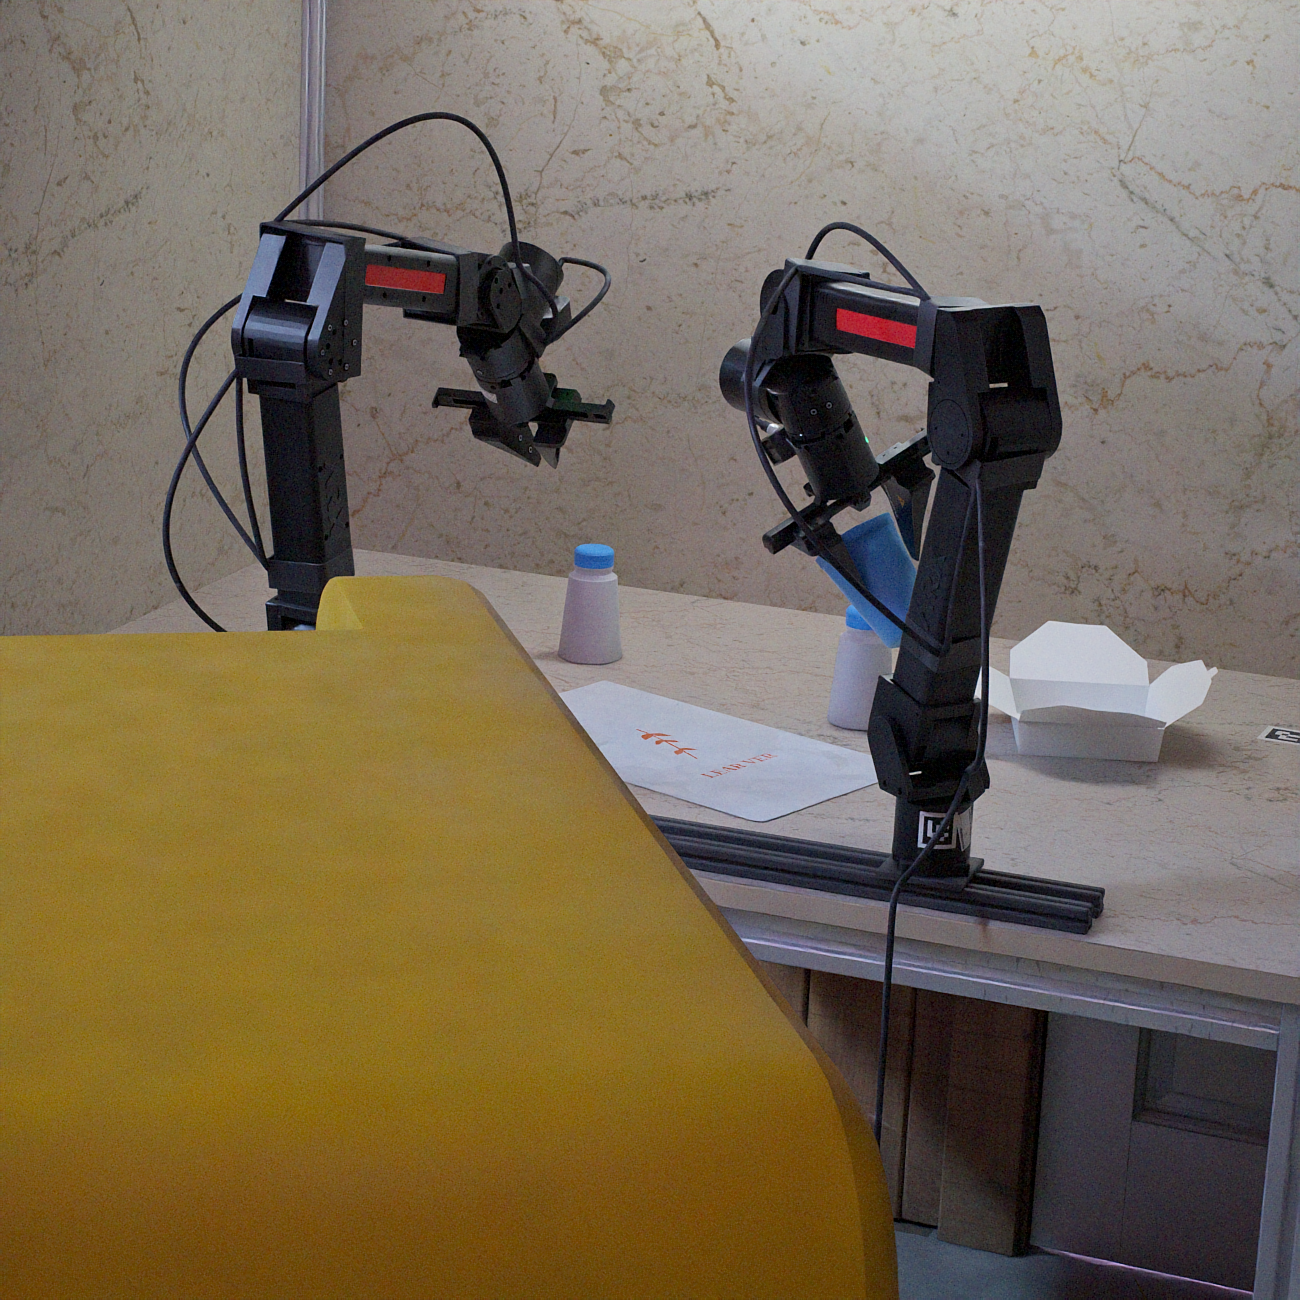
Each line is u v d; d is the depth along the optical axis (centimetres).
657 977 101.1
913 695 260.8
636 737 303.3
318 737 124.2
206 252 337.8
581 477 353.9
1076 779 297.6
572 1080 93.3
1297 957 257.1
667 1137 91.9
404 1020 96.9
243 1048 94.3
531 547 357.8
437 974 100.6
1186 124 322.9
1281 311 323.9
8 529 308.7
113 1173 88.3
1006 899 261.2
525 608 344.7
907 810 262.6
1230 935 261.1
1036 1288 373.3
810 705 315.9
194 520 343.1
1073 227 329.1
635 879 109.9
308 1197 88.9
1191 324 327.3
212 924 104.1
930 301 253.4
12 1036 94.5
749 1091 93.6
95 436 321.6
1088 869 274.5
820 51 333.9
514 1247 89.4
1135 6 322.0
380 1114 91.1
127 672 131.8
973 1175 379.6
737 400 277.7
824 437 272.7
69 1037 94.6
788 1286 90.8
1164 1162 372.5
